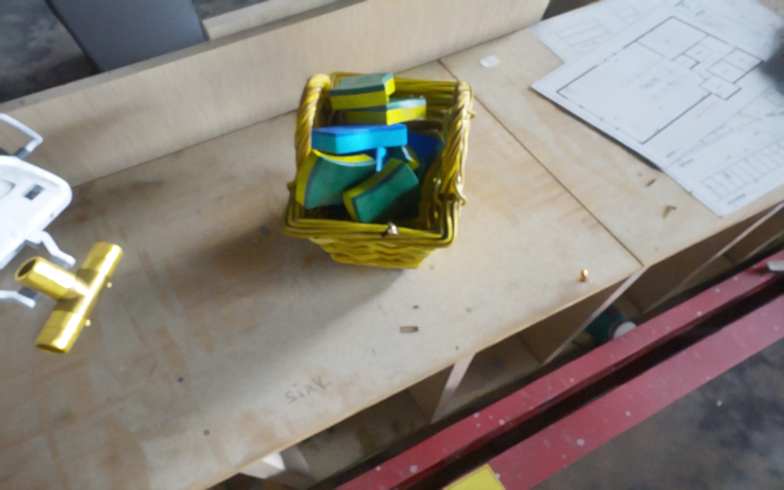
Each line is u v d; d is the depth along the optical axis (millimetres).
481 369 1639
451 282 792
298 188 636
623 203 863
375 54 936
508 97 983
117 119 794
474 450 1556
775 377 1663
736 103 969
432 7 894
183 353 738
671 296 1761
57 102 717
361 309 770
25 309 773
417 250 715
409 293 783
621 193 873
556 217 850
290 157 914
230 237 833
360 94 678
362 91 676
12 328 758
